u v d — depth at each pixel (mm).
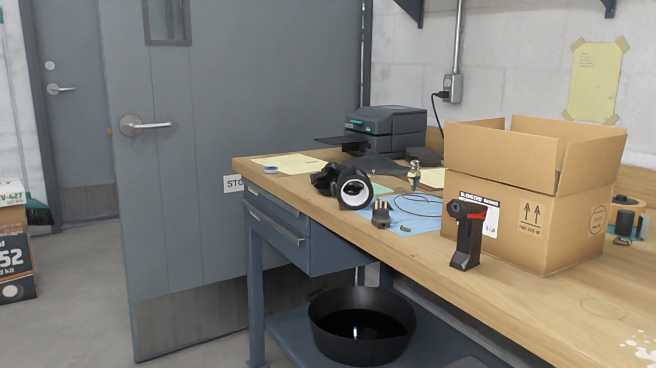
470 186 1005
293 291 2446
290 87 2188
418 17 1972
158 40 1839
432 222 1178
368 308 2073
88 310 2511
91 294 2674
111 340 2254
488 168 954
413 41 2039
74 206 3728
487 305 818
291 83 2186
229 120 2065
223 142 2072
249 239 1913
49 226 3535
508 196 932
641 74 1289
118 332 2317
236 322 2303
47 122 3481
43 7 3350
